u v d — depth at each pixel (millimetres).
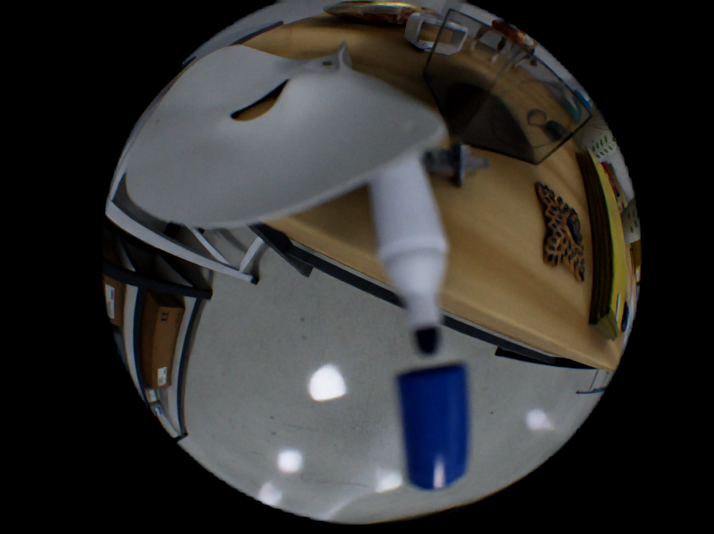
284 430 754
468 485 705
